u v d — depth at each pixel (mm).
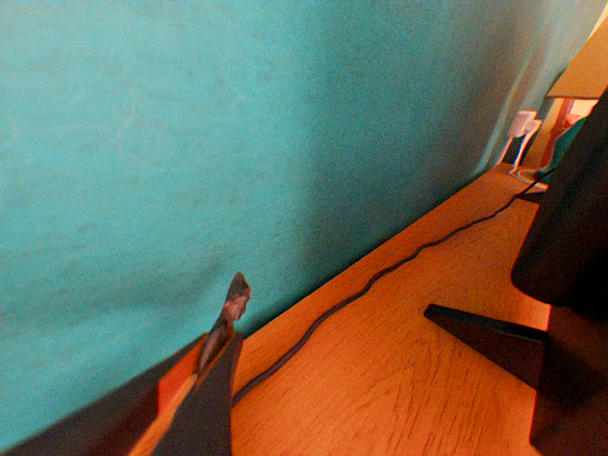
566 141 643
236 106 146
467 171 666
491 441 163
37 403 138
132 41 103
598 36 547
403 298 273
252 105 153
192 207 153
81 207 115
